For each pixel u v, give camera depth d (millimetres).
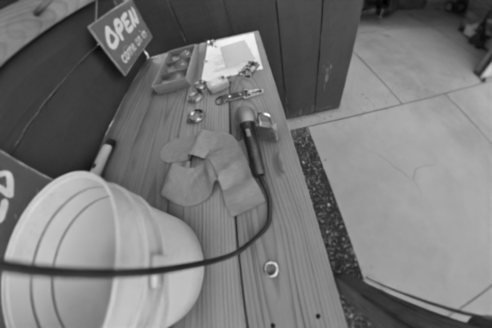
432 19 2700
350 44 1069
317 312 189
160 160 381
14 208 148
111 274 79
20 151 209
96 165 351
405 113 1442
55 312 102
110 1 516
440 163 1111
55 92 308
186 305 181
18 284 84
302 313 190
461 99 1457
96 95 436
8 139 189
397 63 1912
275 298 207
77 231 187
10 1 182
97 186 188
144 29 633
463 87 1555
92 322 127
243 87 513
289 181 321
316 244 249
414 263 770
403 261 790
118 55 474
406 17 2778
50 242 147
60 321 97
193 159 374
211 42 705
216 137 404
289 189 312
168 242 183
